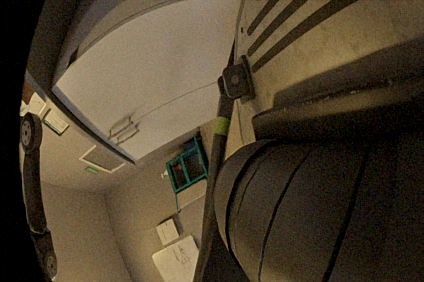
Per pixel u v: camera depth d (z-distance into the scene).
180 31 0.341
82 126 0.222
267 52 0.166
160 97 0.512
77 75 0.127
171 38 0.338
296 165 0.076
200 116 0.904
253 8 0.160
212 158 0.203
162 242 2.231
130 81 0.331
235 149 1.155
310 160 0.072
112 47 0.196
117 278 1.205
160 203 2.553
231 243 0.104
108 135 0.393
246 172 0.112
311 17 0.101
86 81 0.169
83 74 0.147
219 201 0.126
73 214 0.638
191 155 3.022
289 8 0.116
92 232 1.035
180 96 0.609
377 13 0.052
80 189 0.986
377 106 0.052
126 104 0.383
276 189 0.075
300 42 0.123
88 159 0.908
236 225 0.095
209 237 0.157
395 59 0.052
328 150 0.069
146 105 0.480
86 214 1.017
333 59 0.100
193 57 0.468
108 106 0.307
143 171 2.538
